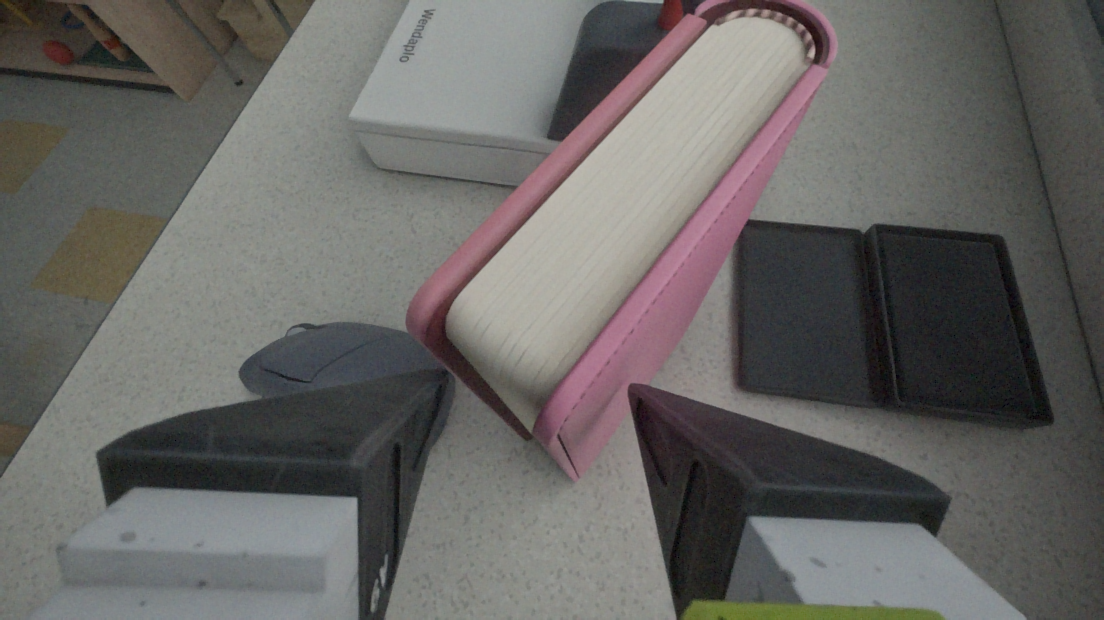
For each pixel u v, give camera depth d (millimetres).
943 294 245
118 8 1381
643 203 96
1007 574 204
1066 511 212
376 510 56
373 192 316
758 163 97
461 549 221
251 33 1598
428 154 294
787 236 278
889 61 337
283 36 1589
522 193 96
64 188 1502
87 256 1381
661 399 95
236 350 273
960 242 257
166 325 283
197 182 330
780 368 245
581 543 219
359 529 51
